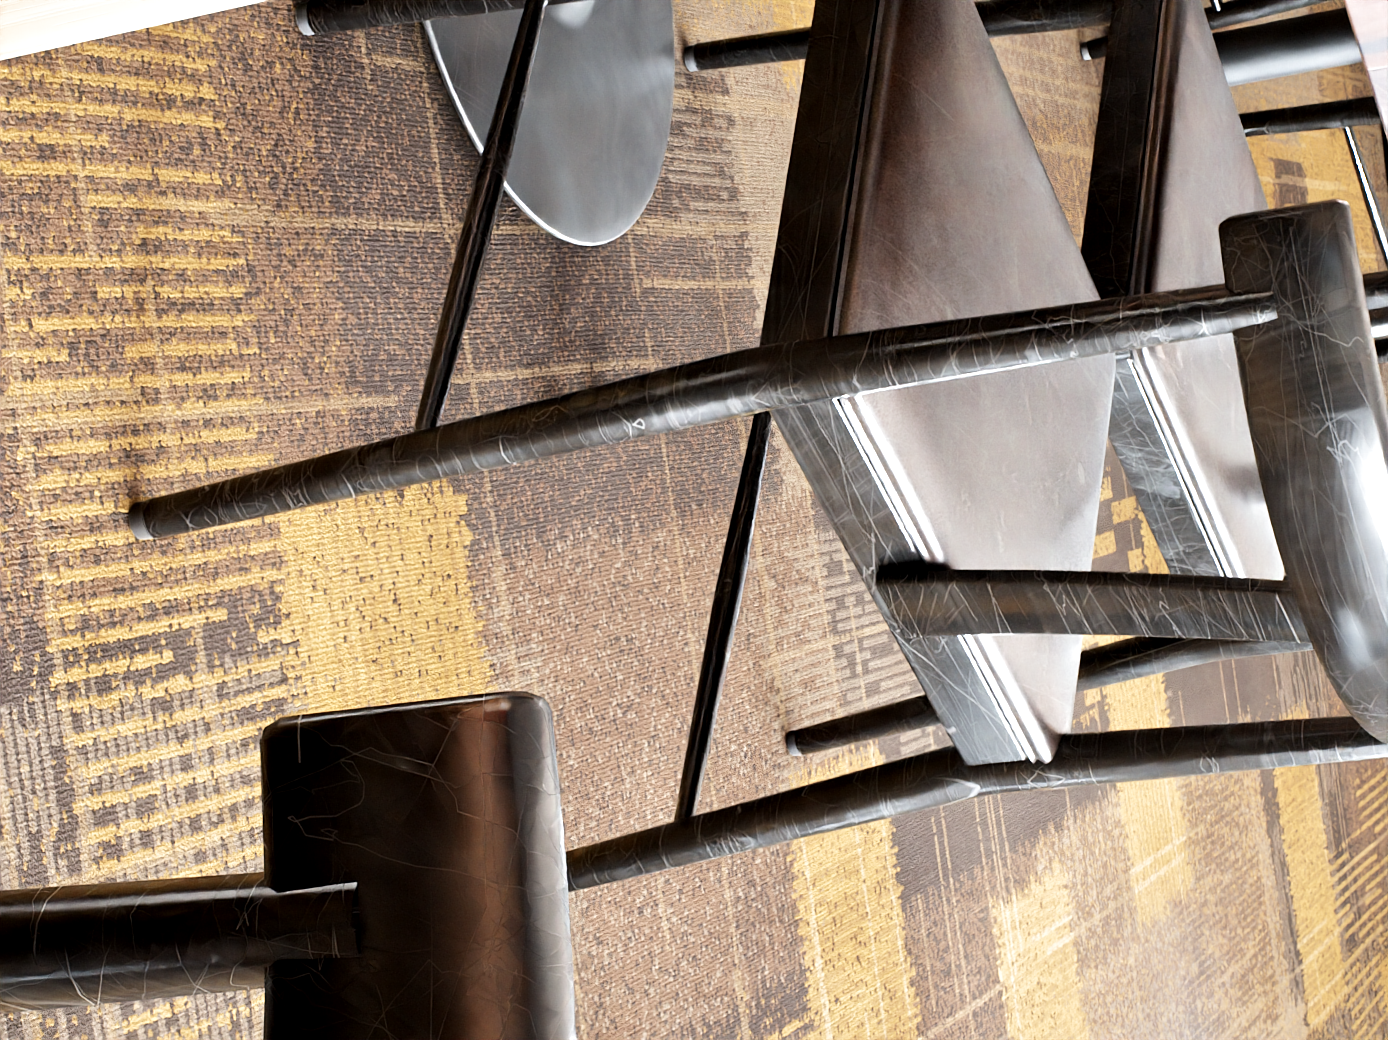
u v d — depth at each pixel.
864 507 1.878
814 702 2.933
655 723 2.599
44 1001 0.751
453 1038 0.705
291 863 0.725
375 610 2.191
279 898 0.724
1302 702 4.792
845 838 2.963
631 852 2.154
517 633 2.388
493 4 2.128
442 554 2.292
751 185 2.950
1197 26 2.647
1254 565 2.604
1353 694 1.842
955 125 1.992
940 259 1.931
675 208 2.774
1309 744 1.981
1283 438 1.711
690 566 2.706
